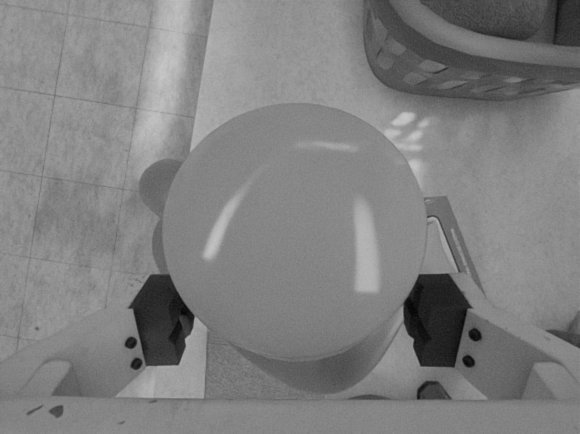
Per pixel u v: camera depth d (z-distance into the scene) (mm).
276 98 544
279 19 543
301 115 86
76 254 1351
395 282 72
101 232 1352
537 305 556
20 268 1346
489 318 78
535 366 64
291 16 544
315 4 544
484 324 78
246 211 79
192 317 102
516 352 73
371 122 548
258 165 82
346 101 547
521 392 73
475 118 552
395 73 464
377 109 548
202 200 80
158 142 1353
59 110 1344
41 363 67
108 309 83
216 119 543
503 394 77
